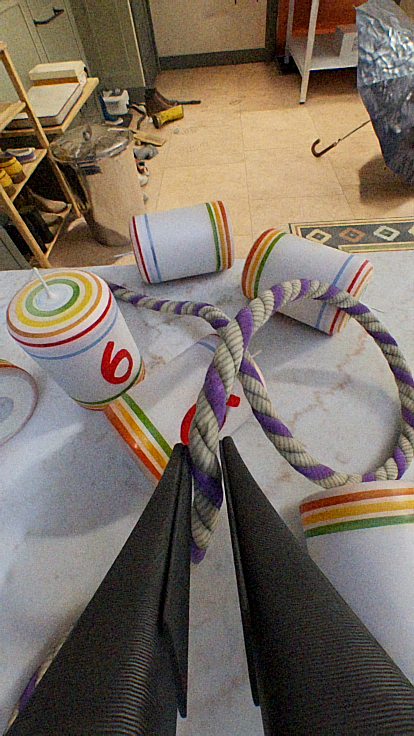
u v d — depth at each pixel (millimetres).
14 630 135
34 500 165
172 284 253
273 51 3572
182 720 116
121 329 161
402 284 236
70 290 145
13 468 175
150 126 2771
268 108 2829
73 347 139
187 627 55
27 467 175
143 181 2147
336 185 2007
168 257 221
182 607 52
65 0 2536
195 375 143
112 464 173
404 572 97
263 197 1983
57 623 135
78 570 146
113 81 3015
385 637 91
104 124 1537
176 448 95
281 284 129
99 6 2610
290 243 193
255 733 113
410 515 106
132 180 1577
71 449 180
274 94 3023
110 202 1567
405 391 174
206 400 91
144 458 128
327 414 181
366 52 1489
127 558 53
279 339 215
